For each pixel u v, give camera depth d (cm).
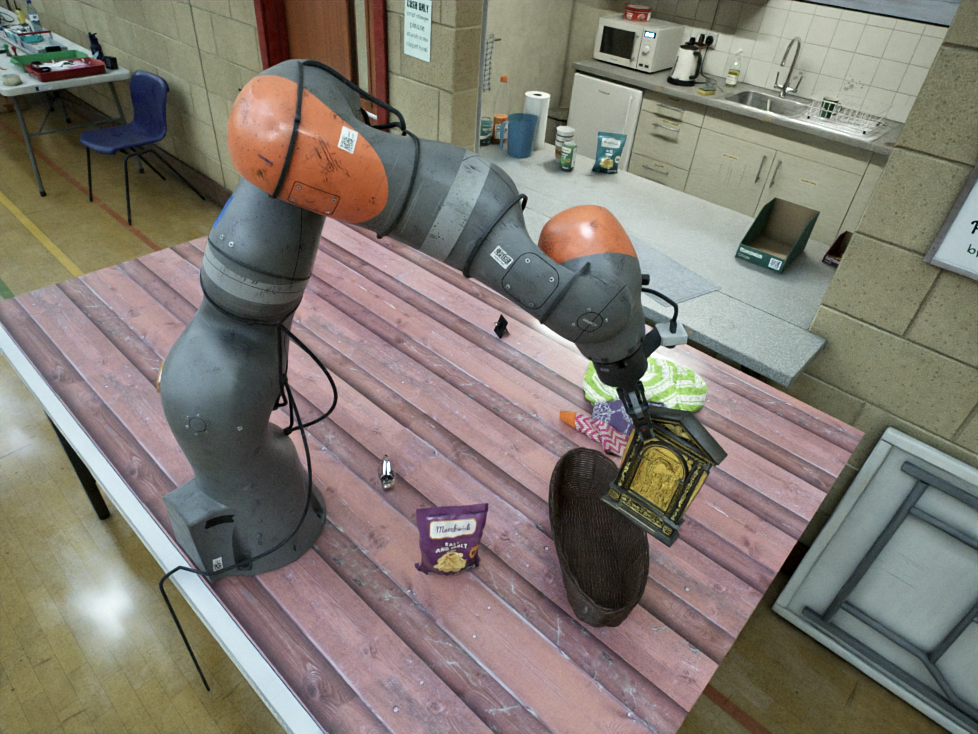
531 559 115.9
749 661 196.1
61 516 221.7
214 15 332.4
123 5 403.6
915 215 151.1
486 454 136.2
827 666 196.3
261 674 96.6
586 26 480.4
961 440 165.1
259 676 96.4
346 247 205.3
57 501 226.6
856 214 353.5
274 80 65.1
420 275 194.2
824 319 177.0
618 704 96.3
